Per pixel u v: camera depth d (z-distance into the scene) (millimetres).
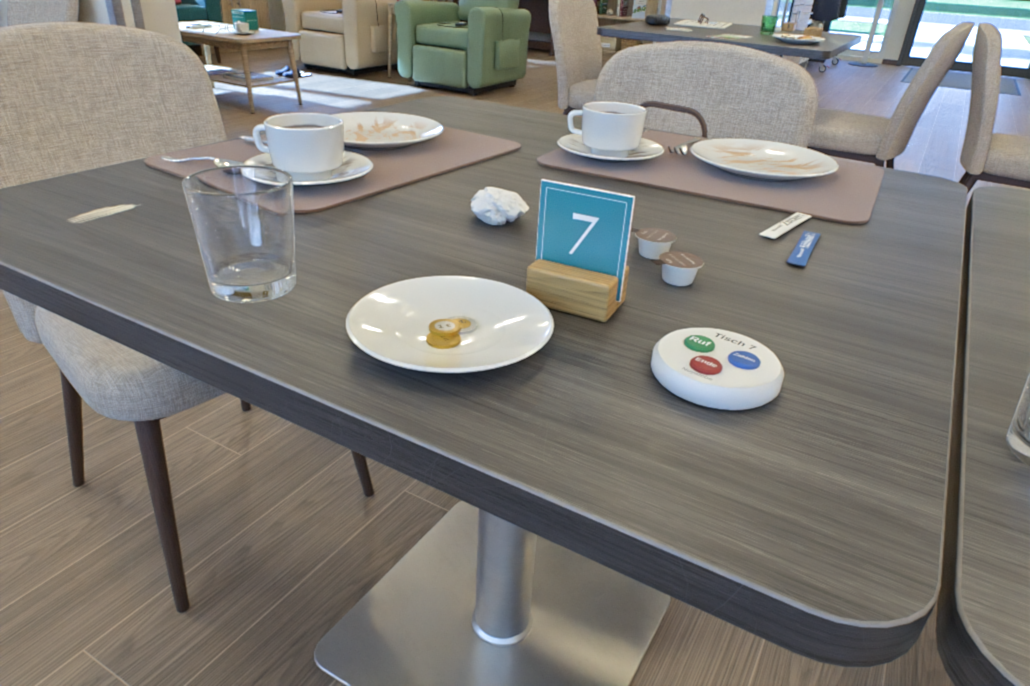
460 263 627
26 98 1131
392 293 531
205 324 506
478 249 659
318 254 629
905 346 529
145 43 1244
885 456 408
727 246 698
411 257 634
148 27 3046
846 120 2812
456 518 1390
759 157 986
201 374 490
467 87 5512
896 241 736
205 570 1260
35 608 1172
